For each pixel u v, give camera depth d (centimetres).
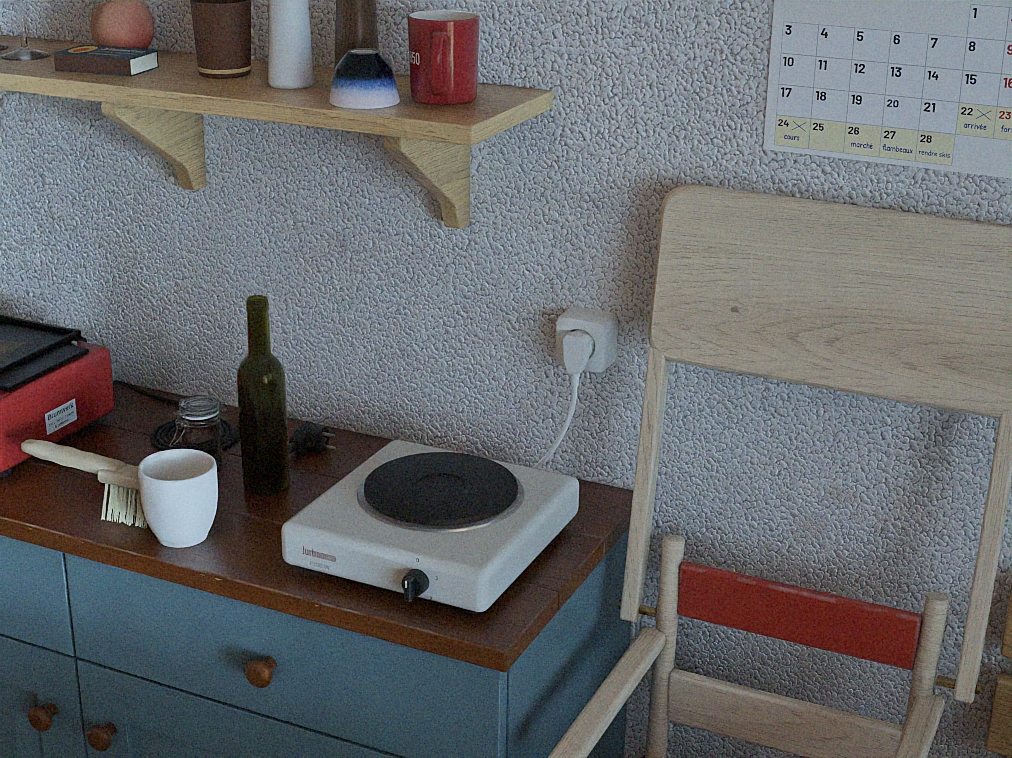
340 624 167.9
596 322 184.9
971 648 167.7
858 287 166.3
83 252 221.6
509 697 165.5
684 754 205.9
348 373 208.4
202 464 182.2
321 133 197.4
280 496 192.1
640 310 186.4
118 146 212.3
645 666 177.1
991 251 159.8
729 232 171.3
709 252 172.7
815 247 167.5
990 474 163.9
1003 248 159.2
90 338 226.7
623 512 189.2
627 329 188.0
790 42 167.3
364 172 196.6
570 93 180.7
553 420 197.0
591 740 163.1
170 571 176.4
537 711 174.4
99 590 184.4
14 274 228.9
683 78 174.1
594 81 178.9
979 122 161.5
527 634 164.3
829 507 184.4
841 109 167.4
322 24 191.9
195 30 184.6
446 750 169.1
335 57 178.8
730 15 169.4
